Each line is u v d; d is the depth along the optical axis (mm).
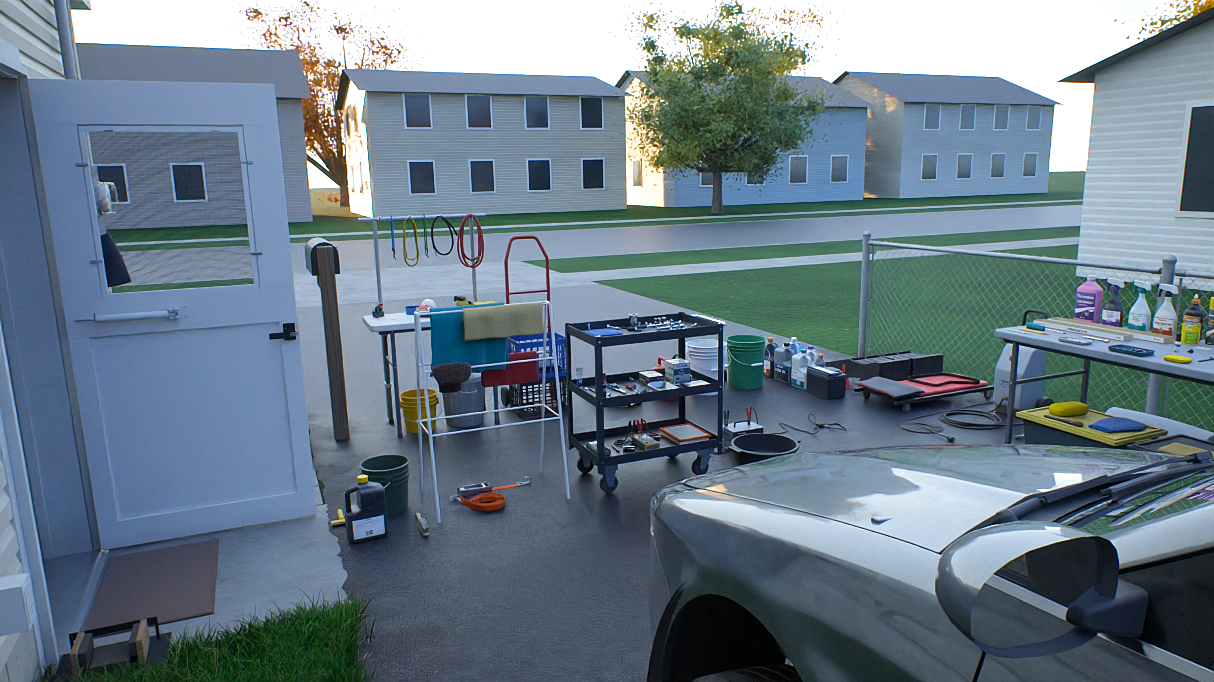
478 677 2690
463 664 2764
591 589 3246
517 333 4055
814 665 1338
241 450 3822
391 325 5026
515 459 4755
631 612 3069
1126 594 906
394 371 5111
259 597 3240
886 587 1225
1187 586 876
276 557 3581
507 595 3213
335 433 5170
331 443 5114
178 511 3749
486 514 3988
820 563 1361
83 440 3584
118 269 4473
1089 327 4321
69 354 3505
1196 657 847
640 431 4519
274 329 3786
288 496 3934
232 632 2921
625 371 6819
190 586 3326
